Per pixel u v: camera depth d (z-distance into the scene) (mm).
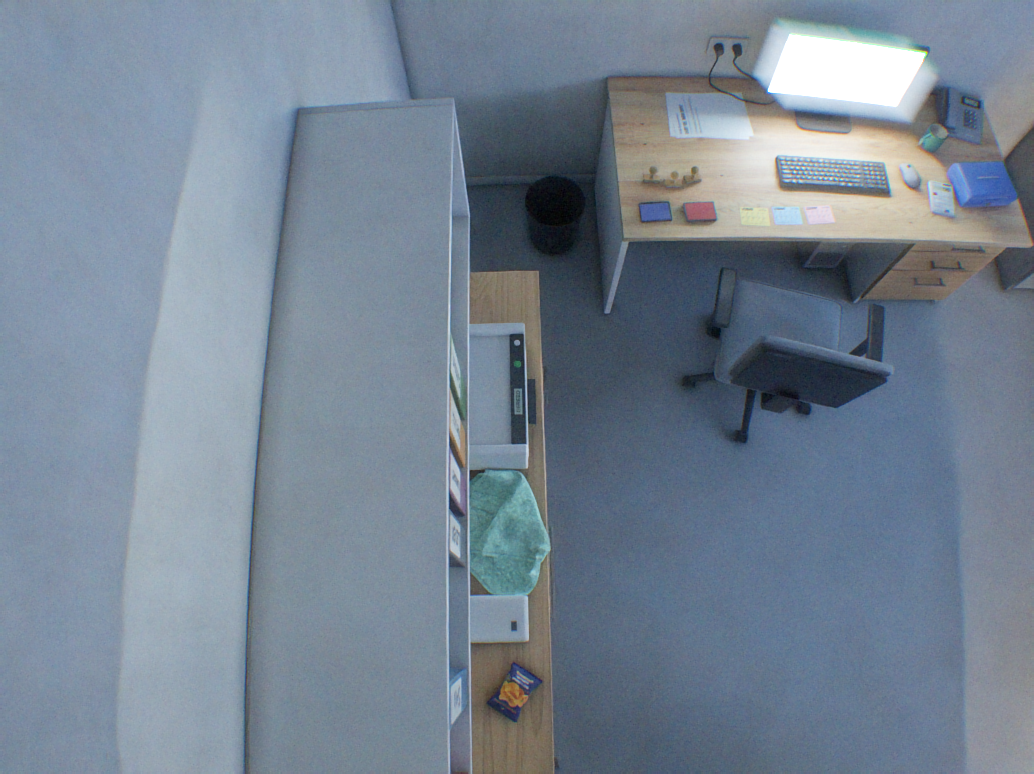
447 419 1090
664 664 2658
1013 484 2825
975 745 2482
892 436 2917
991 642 2614
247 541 1023
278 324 1149
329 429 1089
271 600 1007
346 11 1651
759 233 2414
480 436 1979
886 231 2410
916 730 2521
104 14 616
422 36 2439
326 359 1126
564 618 2727
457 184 1537
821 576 2742
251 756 934
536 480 2122
